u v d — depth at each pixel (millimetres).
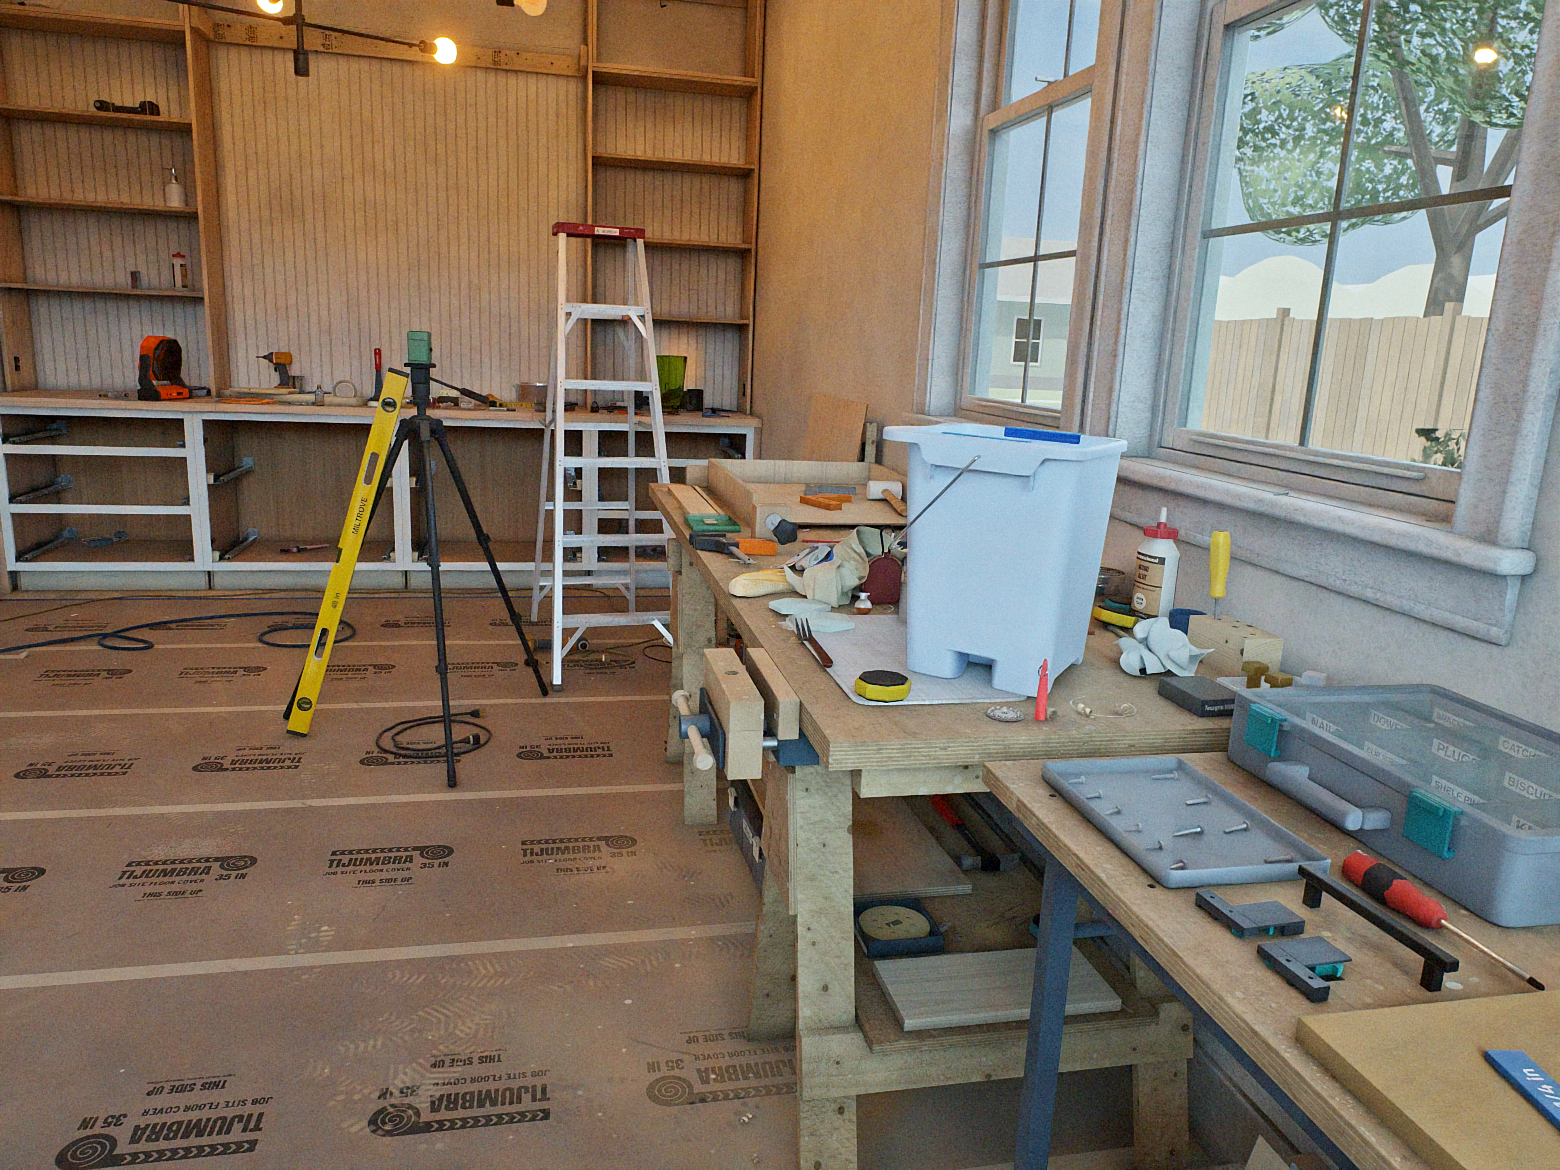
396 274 5744
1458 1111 673
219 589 5411
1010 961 1836
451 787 3224
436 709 3871
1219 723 1428
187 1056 2005
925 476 1488
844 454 3775
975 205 3107
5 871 2630
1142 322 2149
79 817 2926
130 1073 1953
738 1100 1956
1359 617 1541
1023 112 2797
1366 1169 673
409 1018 2144
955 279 3169
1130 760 1236
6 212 5189
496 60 5587
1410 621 1450
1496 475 1300
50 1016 2100
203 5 2999
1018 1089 2019
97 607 4991
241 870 2686
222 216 5511
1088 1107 1980
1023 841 2608
